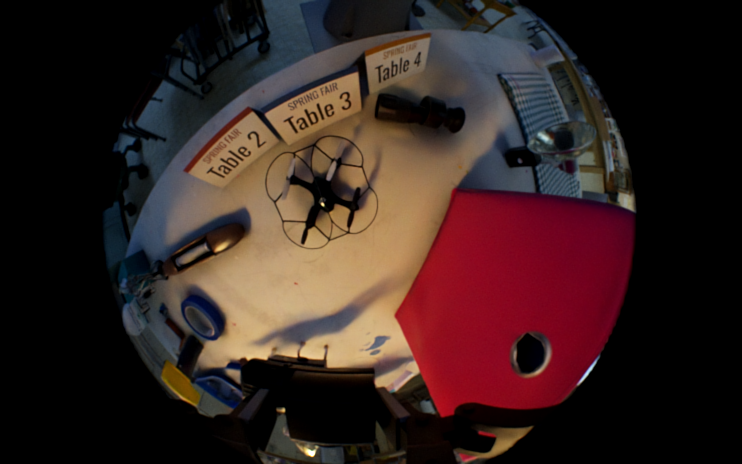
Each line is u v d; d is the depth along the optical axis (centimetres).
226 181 20.0
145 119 46.6
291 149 21.4
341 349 29.6
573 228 7.4
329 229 24.5
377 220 25.5
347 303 27.5
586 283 5.2
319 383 5.3
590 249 5.5
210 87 62.6
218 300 23.4
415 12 71.1
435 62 21.6
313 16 23.7
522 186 29.6
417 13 71.7
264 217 22.5
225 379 25.6
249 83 71.1
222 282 23.0
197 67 46.2
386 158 23.9
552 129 17.2
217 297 23.3
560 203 9.1
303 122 18.9
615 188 158.2
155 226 18.1
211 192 20.2
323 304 26.8
